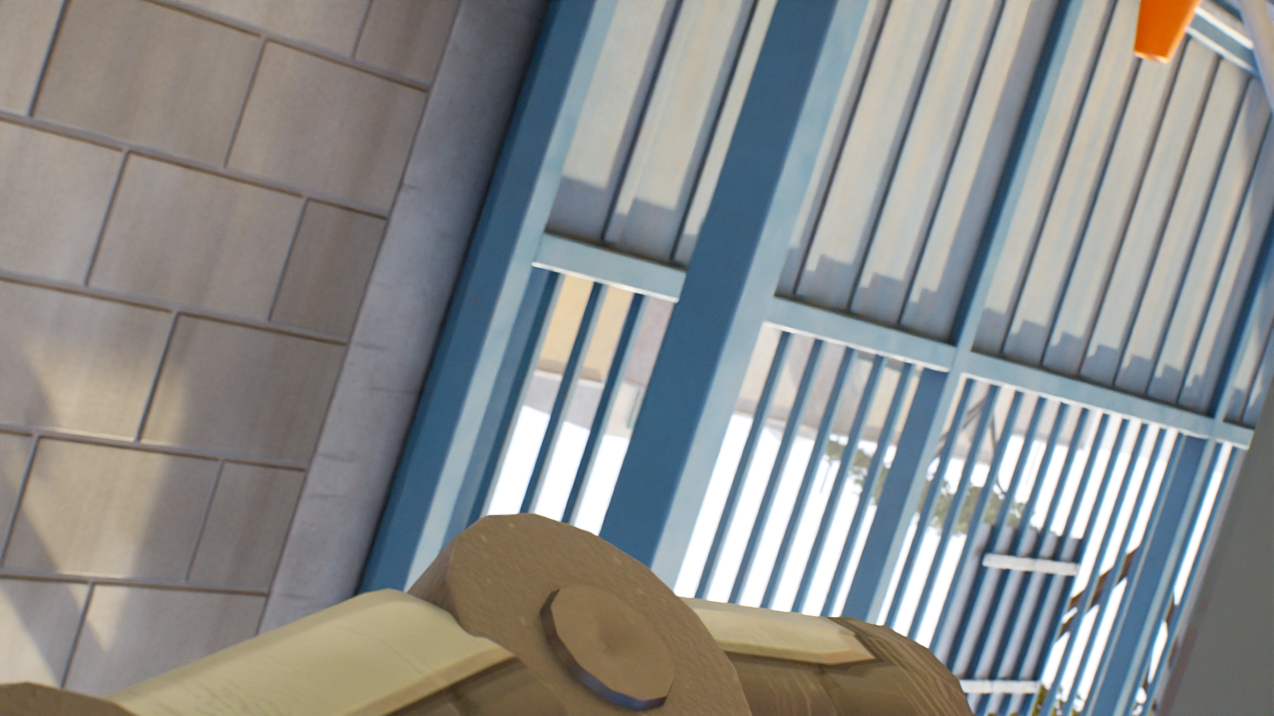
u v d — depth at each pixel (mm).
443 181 4317
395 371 4364
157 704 103
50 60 3548
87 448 3830
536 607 120
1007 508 5853
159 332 3881
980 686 6016
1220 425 6730
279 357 4117
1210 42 5960
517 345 4417
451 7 4202
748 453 4852
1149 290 6132
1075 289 5811
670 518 4186
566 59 4032
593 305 4304
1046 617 6275
